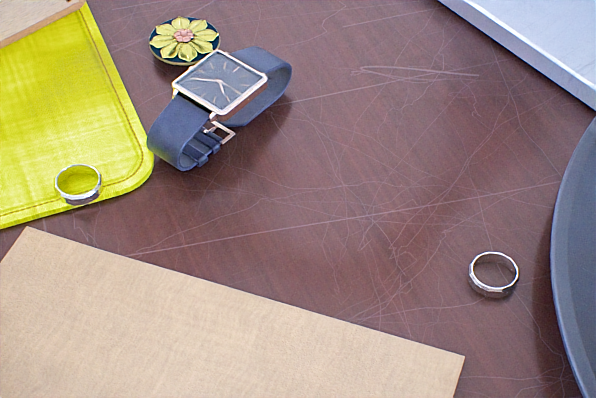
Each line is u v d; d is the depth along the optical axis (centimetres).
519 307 46.4
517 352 45.0
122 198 50.1
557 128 53.3
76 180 50.3
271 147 52.2
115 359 44.0
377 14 58.6
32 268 46.7
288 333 45.0
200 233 48.8
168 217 49.4
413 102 54.3
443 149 52.3
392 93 54.7
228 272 47.4
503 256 47.3
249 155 51.9
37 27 56.7
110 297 46.0
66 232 48.7
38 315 45.1
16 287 45.9
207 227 49.0
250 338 44.8
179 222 49.2
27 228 48.1
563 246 45.7
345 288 47.0
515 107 54.2
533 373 44.3
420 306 46.4
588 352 42.5
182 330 45.0
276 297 46.6
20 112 53.1
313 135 52.8
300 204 50.0
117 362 43.9
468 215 49.7
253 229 49.0
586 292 45.2
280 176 51.1
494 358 44.8
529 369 44.5
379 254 48.2
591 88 53.0
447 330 45.6
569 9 56.5
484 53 56.7
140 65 55.8
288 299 46.5
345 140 52.6
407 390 43.3
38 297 45.7
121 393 43.0
